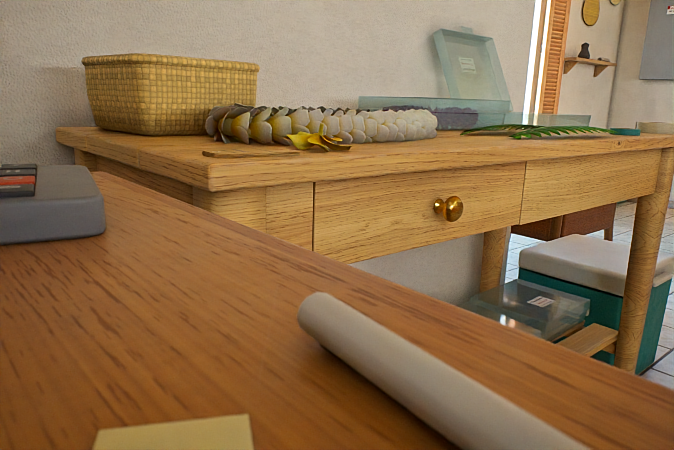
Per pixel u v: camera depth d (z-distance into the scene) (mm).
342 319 106
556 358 116
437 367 88
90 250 185
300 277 164
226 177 438
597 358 1488
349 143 649
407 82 1296
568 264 1515
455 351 118
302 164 487
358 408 95
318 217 565
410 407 88
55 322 127
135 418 90
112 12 835
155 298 143
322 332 109
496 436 74
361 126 654
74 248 186
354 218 600
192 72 681
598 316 1469
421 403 85
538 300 1361
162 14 885
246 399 97
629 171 1084
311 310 114
